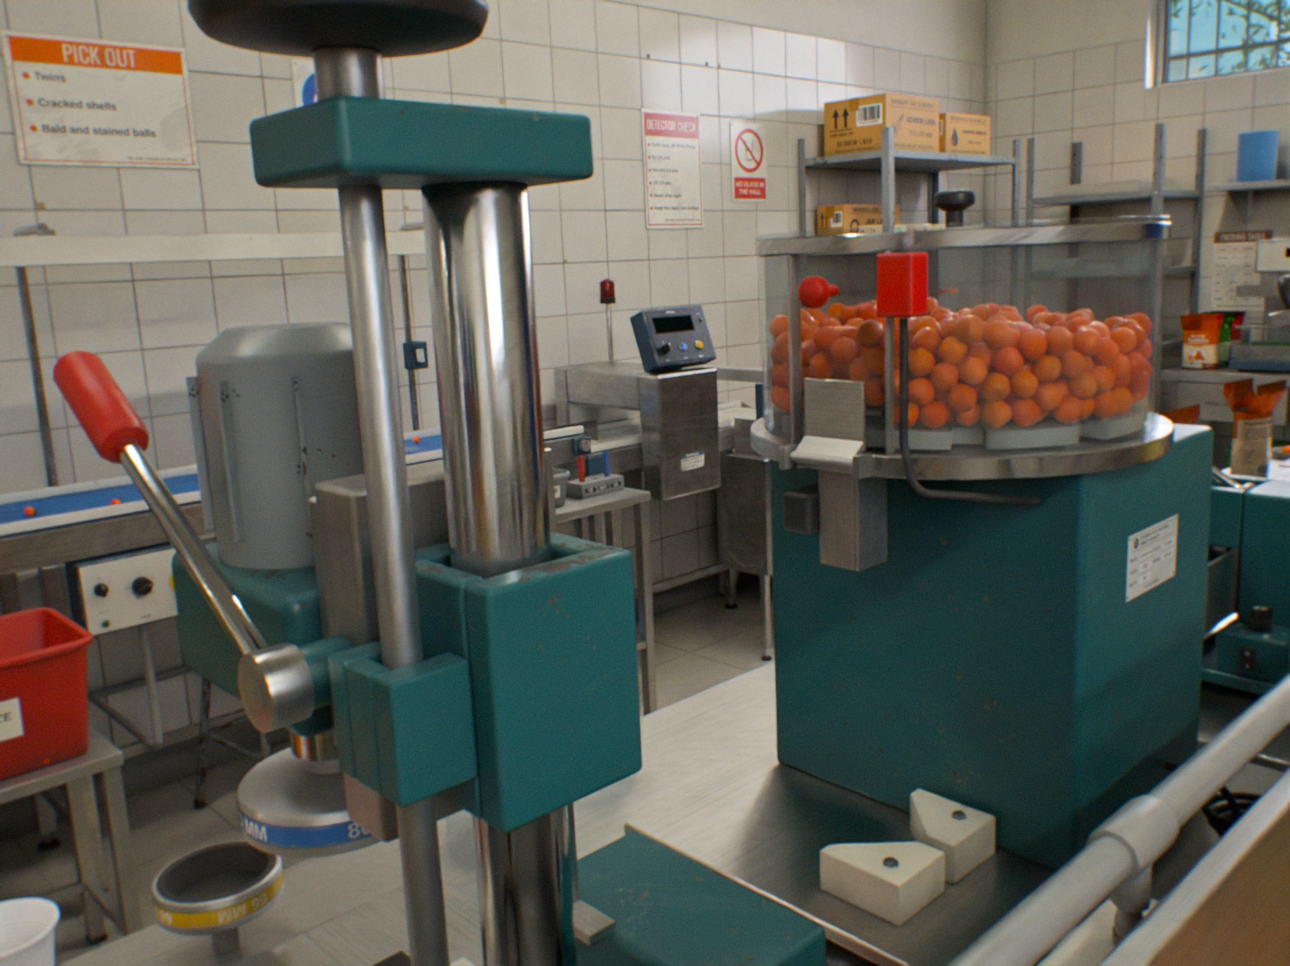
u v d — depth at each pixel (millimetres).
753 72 4307
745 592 4481
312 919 853
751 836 889
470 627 425
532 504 447
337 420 550
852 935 755
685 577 4087
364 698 422
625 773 473
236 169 2961
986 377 749
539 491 450
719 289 4304
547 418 3784
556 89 3661
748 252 4396
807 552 944
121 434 547
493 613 415
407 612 426
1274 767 1046
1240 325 4686
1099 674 801
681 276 4153
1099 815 829
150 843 2683
